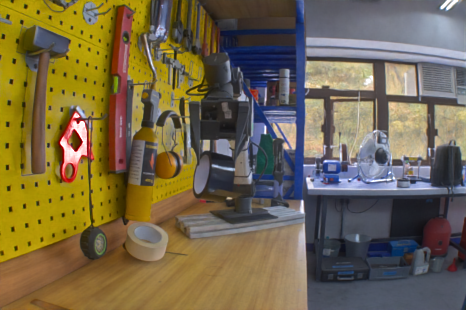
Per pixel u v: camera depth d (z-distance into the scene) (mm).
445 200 2825
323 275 2391
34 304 404
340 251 3134
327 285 2313
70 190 593
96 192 694
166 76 1096
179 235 985
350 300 2005
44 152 467
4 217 393
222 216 1078
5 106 402
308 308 1943
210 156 560
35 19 445
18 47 415
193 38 1356
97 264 664
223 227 1016
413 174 2754
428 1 2509
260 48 1820
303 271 708
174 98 1183
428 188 2230
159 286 597
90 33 632
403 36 2580
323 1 2729
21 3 397
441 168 2279
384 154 2650
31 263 462
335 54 3149
